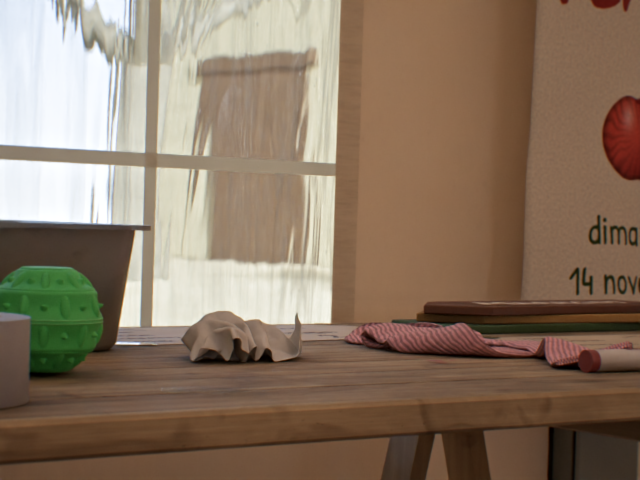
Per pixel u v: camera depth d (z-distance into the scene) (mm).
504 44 2095
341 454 1957
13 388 935
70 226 1269
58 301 1094
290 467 1912
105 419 902
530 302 1782
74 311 1098
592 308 1765
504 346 1443
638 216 2110
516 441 2126
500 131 2095
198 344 1259
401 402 1025
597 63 2069
